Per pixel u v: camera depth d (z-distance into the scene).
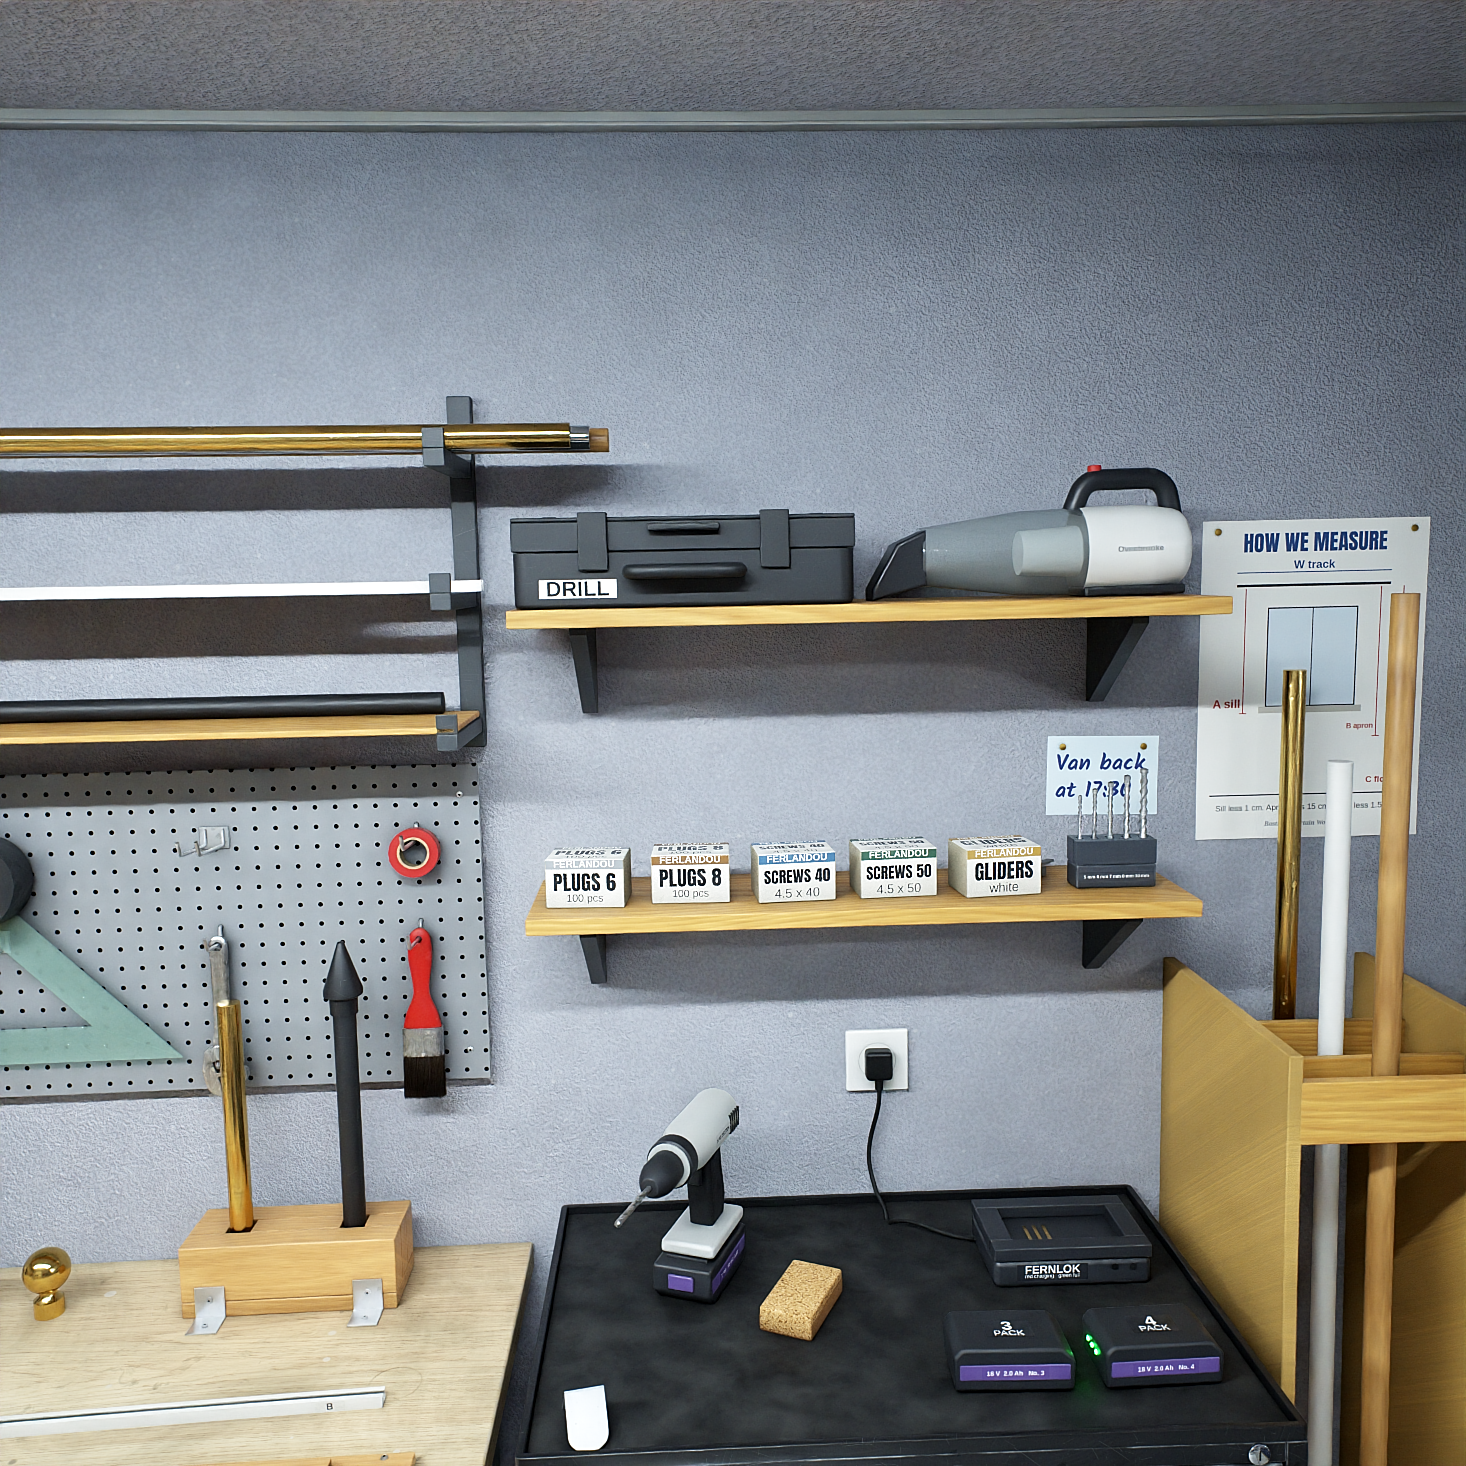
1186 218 1.629
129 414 1.604
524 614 1.394
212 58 1.392
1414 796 1.731
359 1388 1.428
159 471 1.614
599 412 1.627
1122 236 1.628
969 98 1.543
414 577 1.642
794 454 1.644
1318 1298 1.608
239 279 1.590
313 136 1.574
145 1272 1.702
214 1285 1.589
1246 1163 1.502
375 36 1.339
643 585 1.421
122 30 1.322
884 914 1.514
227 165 1.574
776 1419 1.319
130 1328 1.577
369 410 1.615
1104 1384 1.367
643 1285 1.567
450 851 1.663
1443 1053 1.523
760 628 1.669
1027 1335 1.368
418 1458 1.333
